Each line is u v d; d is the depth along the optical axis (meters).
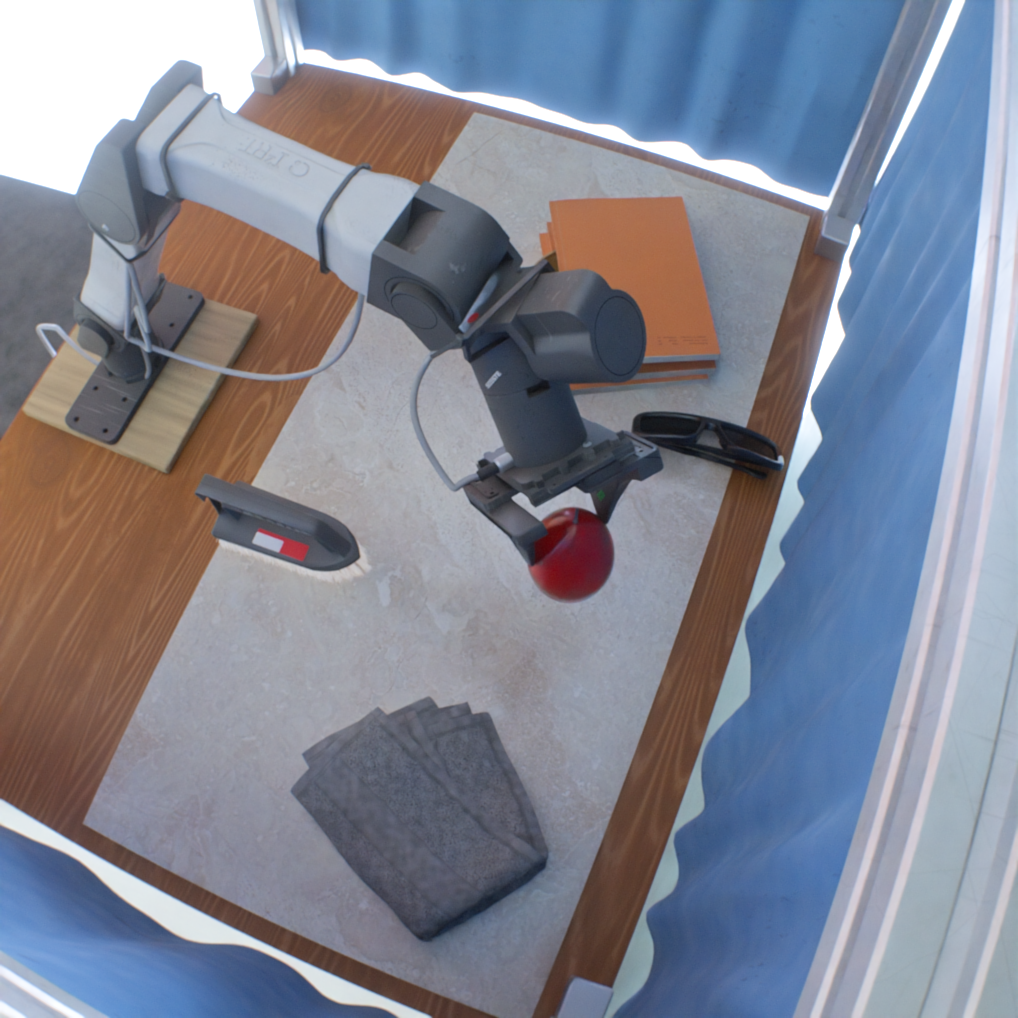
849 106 0.975
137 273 0.743
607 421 0.977
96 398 0.951
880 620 0.476
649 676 0.870
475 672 0.867
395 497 0.936
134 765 0.818
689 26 0.970
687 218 1.016
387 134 1.142
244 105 1.165
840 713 0.459
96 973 0.399
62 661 0.858
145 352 0.925
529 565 0.760
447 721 0.830
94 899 0.683
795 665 0.611
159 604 0.886
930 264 0.651
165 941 0.674
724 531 0.934
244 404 0.978
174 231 1.074
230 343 0.993
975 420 0.250
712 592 0.908
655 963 0.749
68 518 0.919
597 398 0.987
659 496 0.944
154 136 0.554
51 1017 0.169
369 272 0.574
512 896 0.786
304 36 1.186
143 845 0.789
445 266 0.561
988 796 0.193
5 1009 0.159
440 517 0.928
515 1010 0.745
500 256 0.598
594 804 0.821
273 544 0.871
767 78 1.003
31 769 0.813
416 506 0.932
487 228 0.580
